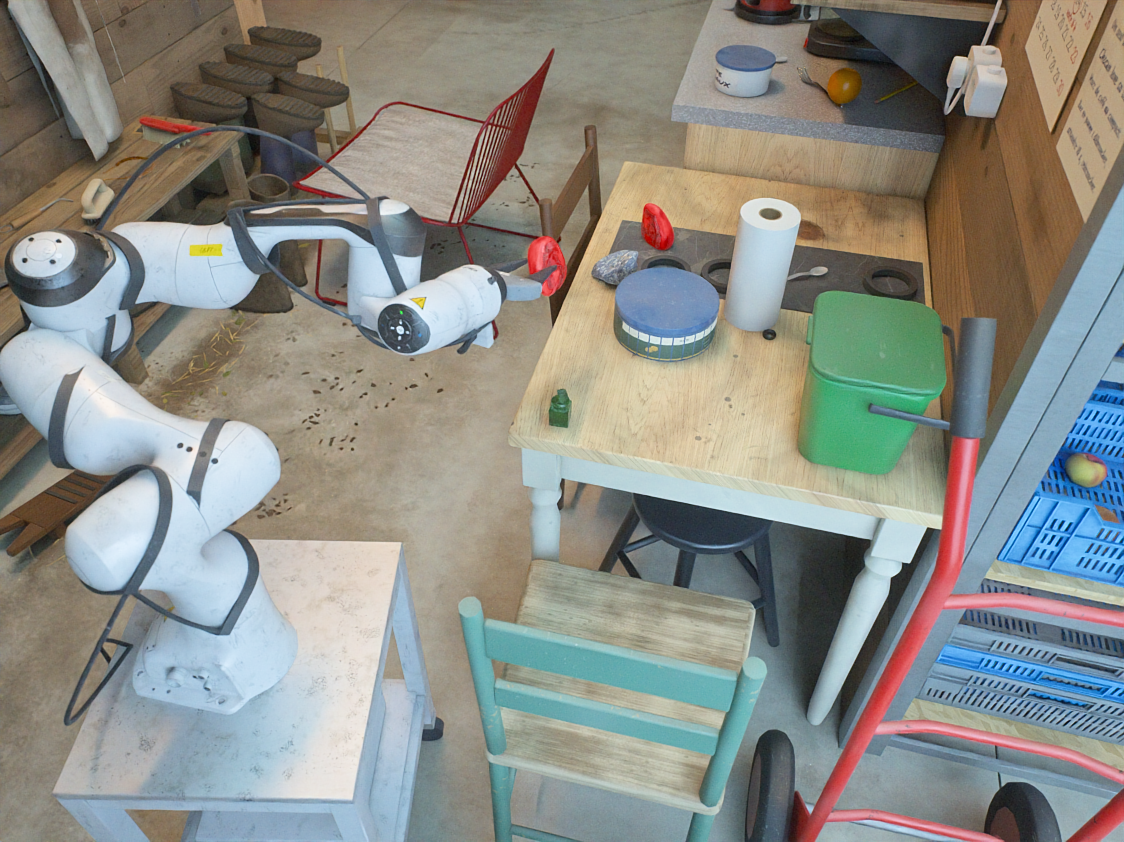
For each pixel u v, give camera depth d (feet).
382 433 8.149
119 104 9.328
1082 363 3.540
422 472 7.799
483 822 5.609
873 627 5.621
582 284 5.702
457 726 6.075
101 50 8.957
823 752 5.970
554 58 14.596
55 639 6.540
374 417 8.298
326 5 16.268
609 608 5.017
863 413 4.212
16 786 5.749
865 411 4.200
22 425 7.628
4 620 6.655
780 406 4.875
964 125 5.723
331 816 4.602
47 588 6.867
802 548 7.230
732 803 5.714
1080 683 5.341
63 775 3.698
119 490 3.188
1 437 7.520
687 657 4.794
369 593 4.373
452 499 7.573
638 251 5.979
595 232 6.160
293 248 9.511
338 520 7.391
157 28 9.687
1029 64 4.486
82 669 6.364
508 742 4.431
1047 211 3.780
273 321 9.358
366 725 3.873
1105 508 4.679
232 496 3.335
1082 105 3.560
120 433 3.317
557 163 11.969
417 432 8.164
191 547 3.278
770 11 7.694
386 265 3.704
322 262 10.175
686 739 3.734
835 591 6.925
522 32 15.416
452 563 7.080
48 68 7.845
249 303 9.375
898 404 4.116
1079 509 4.342
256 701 3.948
